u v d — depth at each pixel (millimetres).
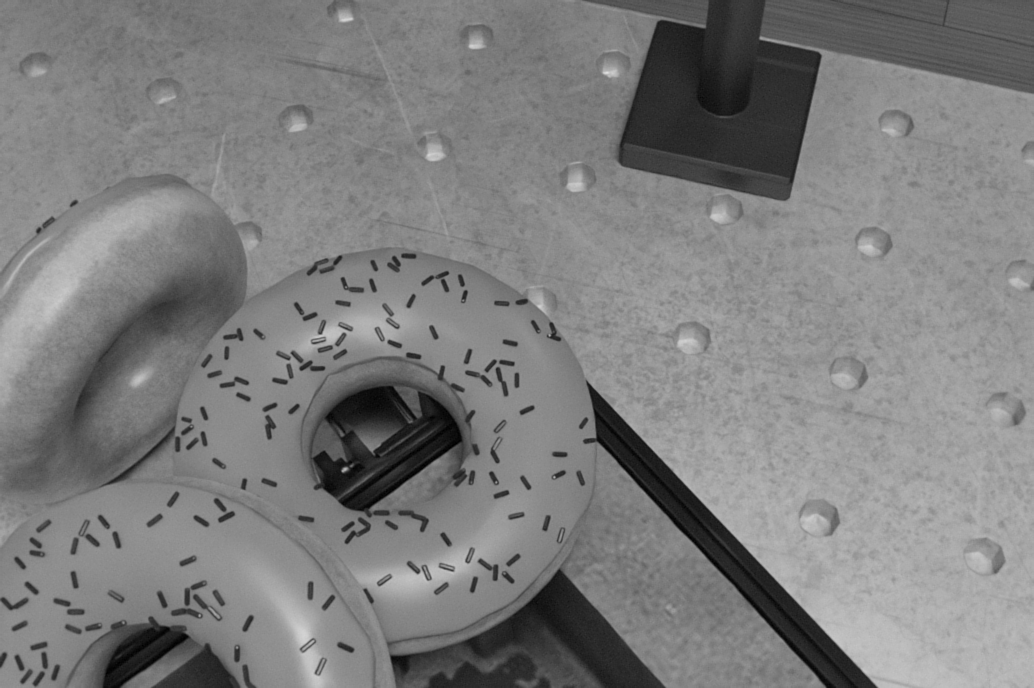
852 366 502
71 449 429
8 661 333
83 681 342
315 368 382
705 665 381
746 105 531
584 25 567
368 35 566
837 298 508
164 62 562
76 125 549
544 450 372
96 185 536
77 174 538
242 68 560
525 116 547
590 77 555
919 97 548
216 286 443
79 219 405
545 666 436
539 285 513
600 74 555
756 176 519
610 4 1547
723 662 381
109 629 334
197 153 542
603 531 399
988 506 471
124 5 576
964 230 520
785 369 496
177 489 333
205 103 552
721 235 521
